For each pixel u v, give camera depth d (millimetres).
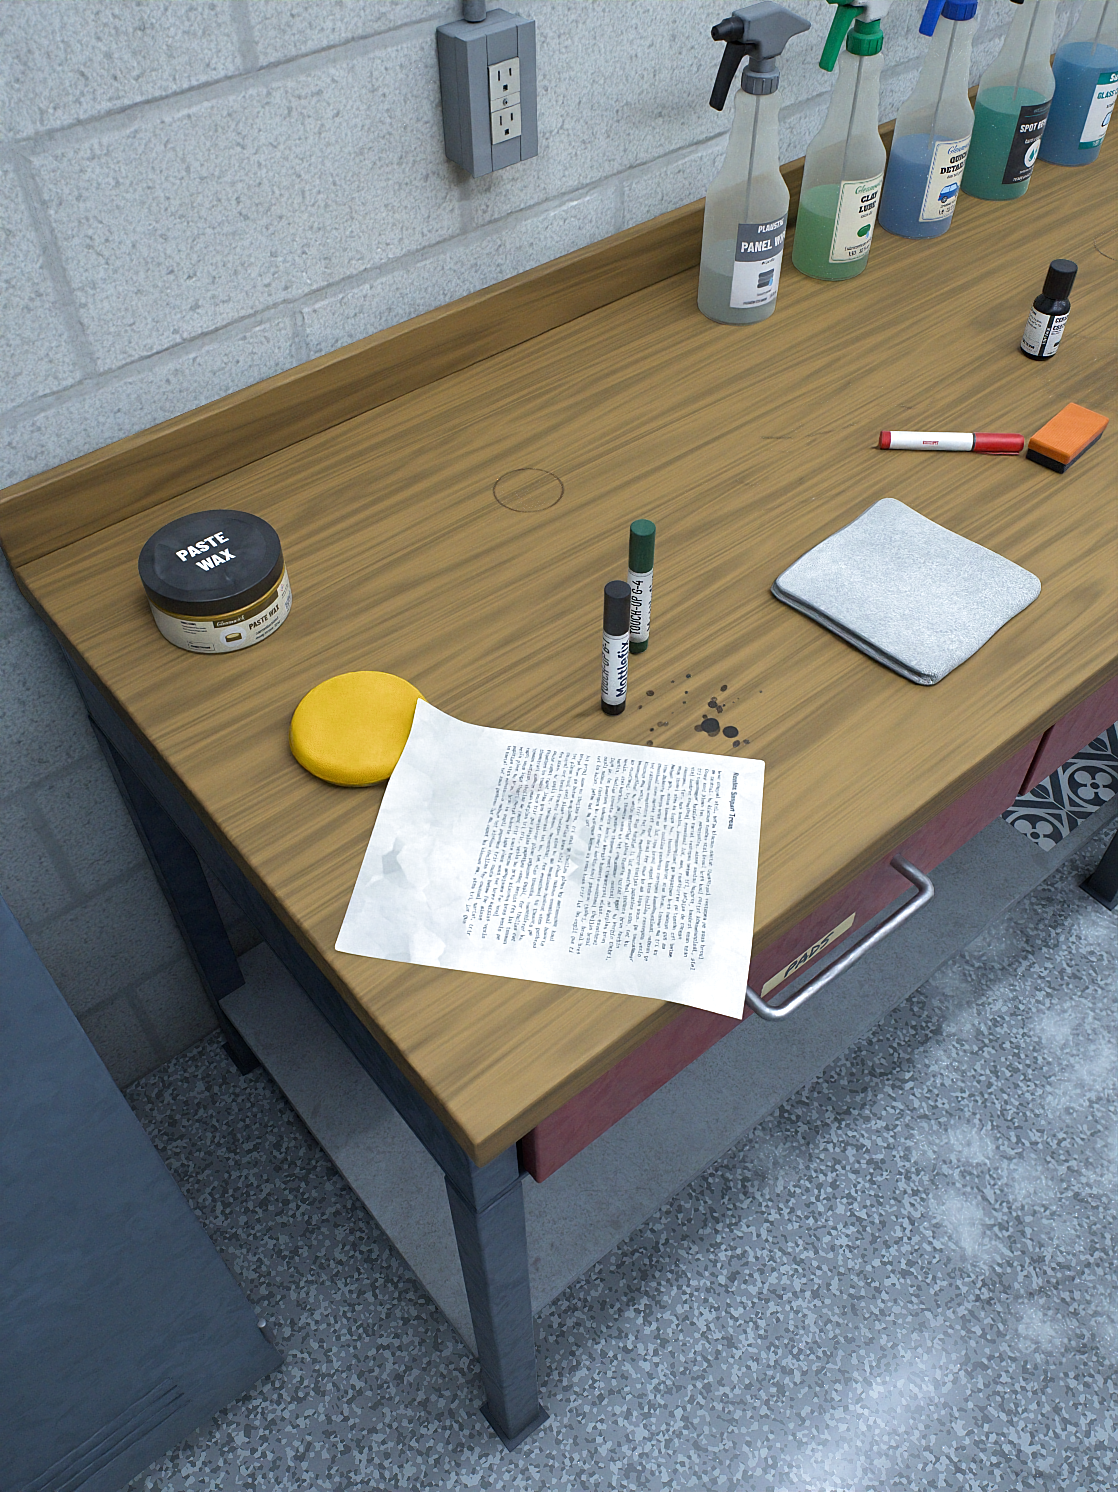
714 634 1054
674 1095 1541
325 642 1050
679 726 987
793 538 1135
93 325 1065
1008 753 1000
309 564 1115
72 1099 895
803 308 1391
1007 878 1749
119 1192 1008
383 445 1229
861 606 1052
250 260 1124
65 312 1042
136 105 980
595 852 907
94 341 1074
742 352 1334
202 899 1485
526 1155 915
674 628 1059
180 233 1066
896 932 1692
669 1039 926
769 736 979
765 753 968
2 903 738
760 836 916
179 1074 1768
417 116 1146
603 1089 897
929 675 1003
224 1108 1734
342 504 1170
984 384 1293
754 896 881
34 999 805
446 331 1269
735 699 1005
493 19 1112
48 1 897
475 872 896
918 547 1098
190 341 1133
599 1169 1481
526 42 1114
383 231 1196
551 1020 820
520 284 1296
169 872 1418
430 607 1077
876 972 1652
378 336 1229
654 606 1077
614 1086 909
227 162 1056
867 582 1072
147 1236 1079
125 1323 1148
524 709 999
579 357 1329
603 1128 950
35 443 1094
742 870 896
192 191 1051
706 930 863
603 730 984
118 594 1090
